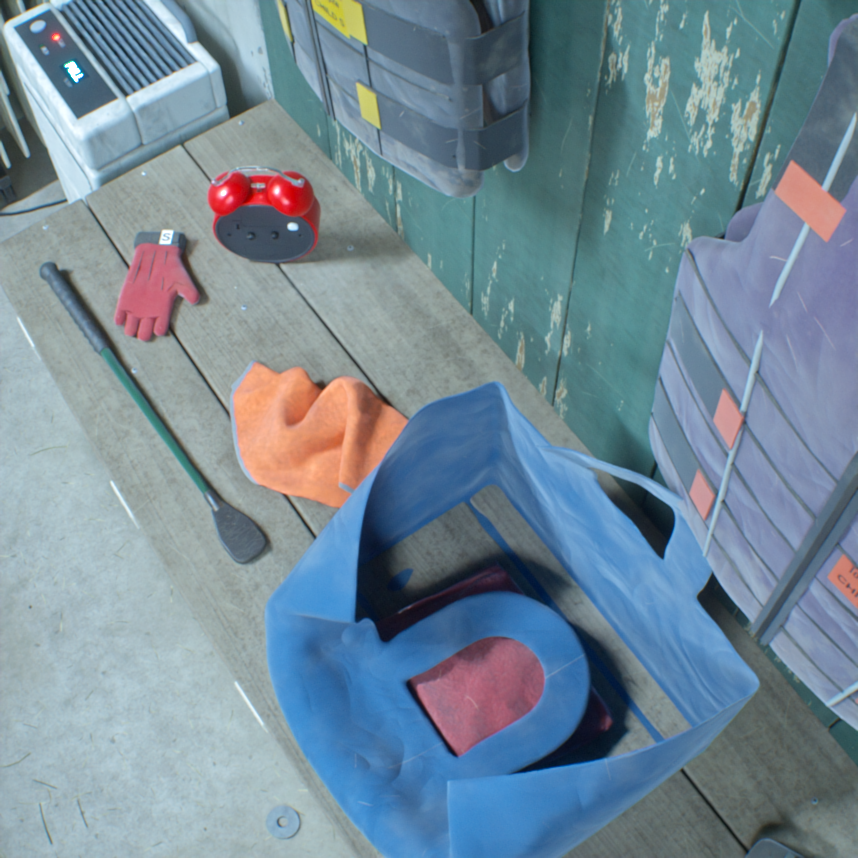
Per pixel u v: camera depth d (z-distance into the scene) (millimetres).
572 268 939
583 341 991
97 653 1505
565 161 850
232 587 1051
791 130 604
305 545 1072
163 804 1395
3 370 1751
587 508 933
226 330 1203
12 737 1442
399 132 793
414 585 1048
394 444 920
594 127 786
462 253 1125
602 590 999
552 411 1140
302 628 929
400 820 864
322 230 1270
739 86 622
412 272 1235
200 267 1248
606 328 939
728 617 1021
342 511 923
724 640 818
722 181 688
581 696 947
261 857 1358
